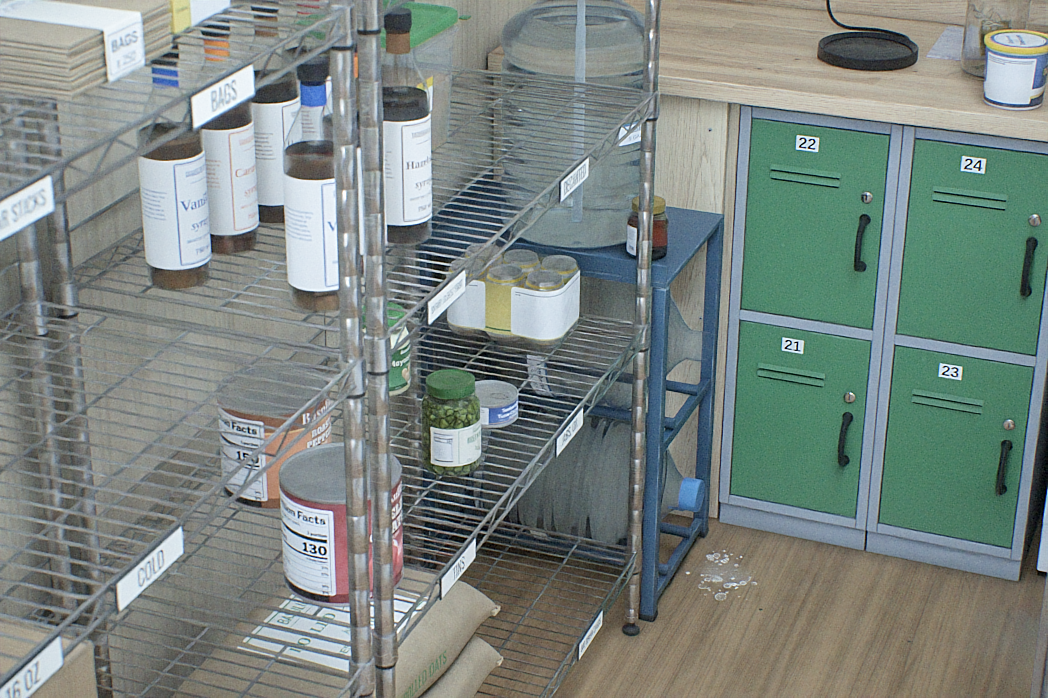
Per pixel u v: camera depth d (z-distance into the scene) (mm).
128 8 1820
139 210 2582
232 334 2327
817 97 3418
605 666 3416
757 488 3797
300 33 1936
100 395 2109
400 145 2434
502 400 2924
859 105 3396
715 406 3787
